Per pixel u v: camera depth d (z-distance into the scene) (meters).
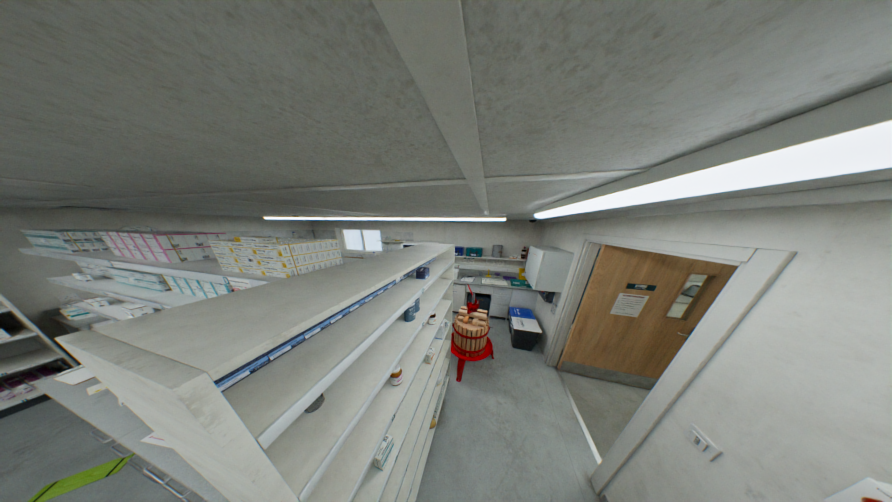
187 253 0.661
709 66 0.106
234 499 0.319
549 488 1.045
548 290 1.814
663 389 0.727
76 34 0.093
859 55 0.098
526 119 0.161
